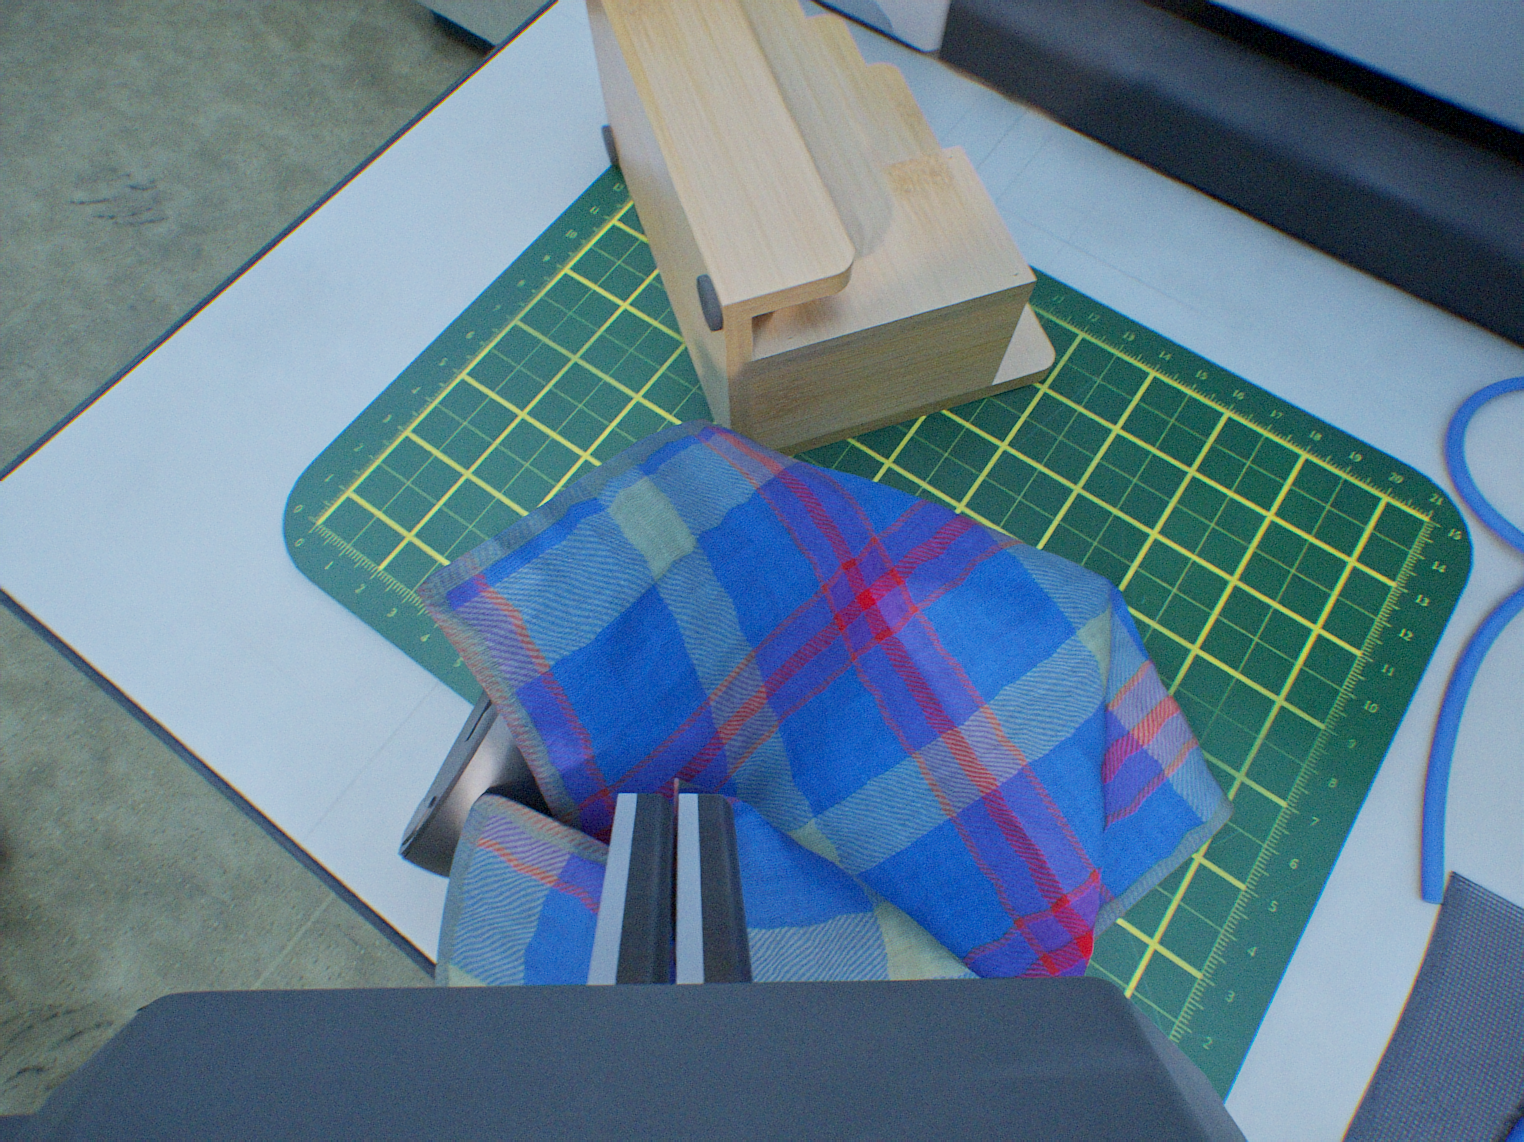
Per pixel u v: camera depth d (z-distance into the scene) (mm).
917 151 299
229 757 237
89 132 1493
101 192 1447
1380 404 275
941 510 240
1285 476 263
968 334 236
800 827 224
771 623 211
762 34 254
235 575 256
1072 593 230
